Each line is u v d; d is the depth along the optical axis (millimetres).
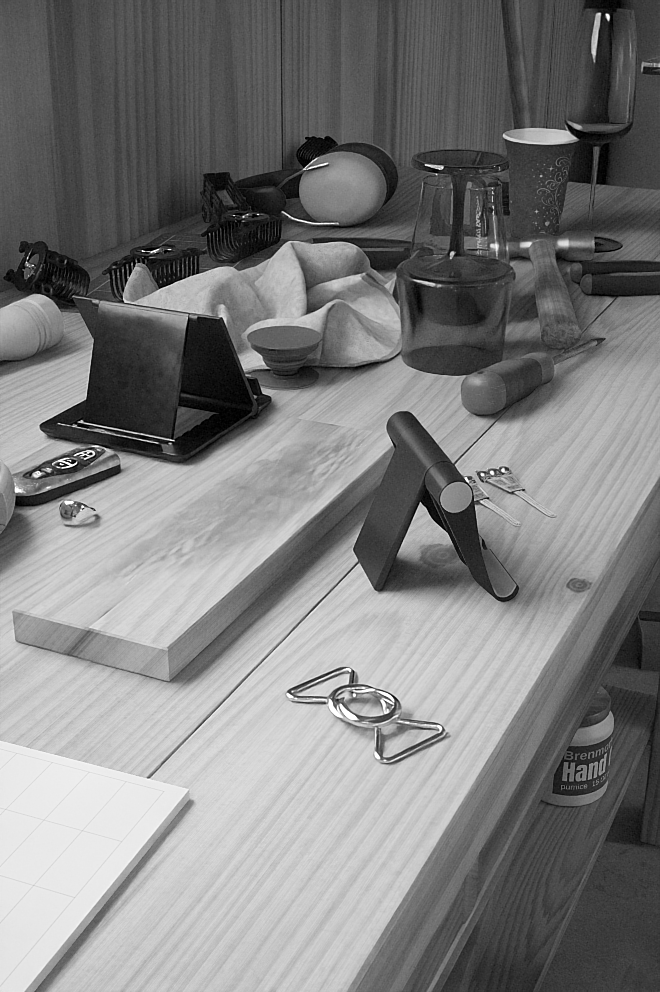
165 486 865
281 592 737
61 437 932
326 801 570
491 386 961
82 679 656
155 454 899
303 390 1029
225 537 754
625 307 1234
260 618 711
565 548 788
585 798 1694
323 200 1478
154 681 655
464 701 640
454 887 577
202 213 1523
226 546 744
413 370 1072
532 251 1346
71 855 530
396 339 1136
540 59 2708
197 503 796
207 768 591
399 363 1087
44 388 1030
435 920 558
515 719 629
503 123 2567
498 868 803
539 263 1294
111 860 528
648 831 1935
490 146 2521
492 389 961
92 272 1334
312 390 1029
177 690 648
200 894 518
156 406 921
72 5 1305
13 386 1034
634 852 1928
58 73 1304
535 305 1238
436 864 544
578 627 720
